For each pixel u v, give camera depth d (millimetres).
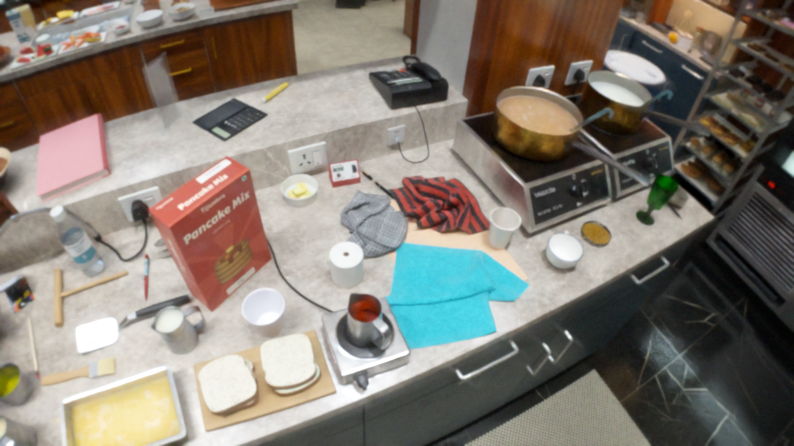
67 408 702
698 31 2526
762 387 1744
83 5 3348
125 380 749
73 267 977
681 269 2304
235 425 752
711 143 2439
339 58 3928
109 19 2562
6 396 664
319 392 798
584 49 1381
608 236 1132
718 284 2226
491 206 1206
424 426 1279
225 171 824
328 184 1240
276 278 1001
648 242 1133
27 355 791
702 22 2528
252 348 854
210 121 1194
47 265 973
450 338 909
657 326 2028
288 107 1264
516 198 1113
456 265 1049
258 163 1148
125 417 721
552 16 1218
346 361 808
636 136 1272
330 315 878
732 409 1675
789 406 1664
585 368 1868
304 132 1175
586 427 1661
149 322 892
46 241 975
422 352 886
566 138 1087
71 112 2320
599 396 1761
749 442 1554
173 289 959
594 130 1275
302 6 4956
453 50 1323
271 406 771
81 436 679
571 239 1065
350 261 947
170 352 846
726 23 2364
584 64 1418
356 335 797
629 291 1311
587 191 1155
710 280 2247
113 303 916
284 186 1192
